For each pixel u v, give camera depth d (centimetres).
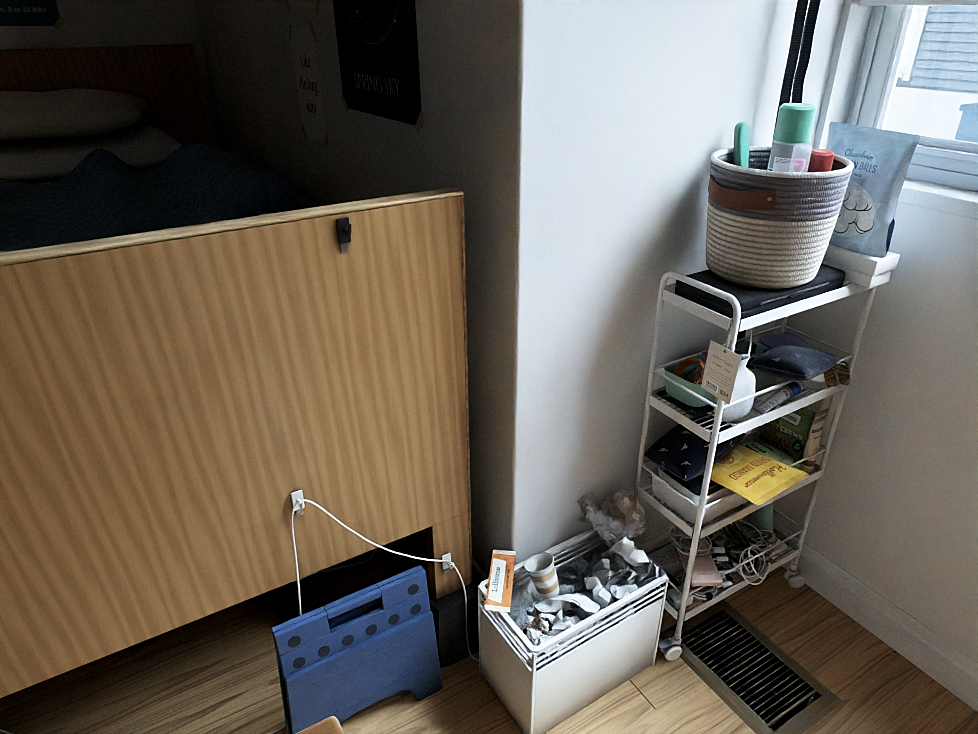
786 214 101.6
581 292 114.0
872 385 131.7
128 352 85.6
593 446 132.4
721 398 109.6
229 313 90.3
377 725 126.5
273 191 142.0
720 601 151.6
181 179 177.5
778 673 140.0
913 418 126.2
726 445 127.1
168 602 103.6
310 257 93.0
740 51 110.6
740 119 117.0
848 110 128.7
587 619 117.1
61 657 98.0
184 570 102.8
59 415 84.4
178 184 176.1
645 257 118.6
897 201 109.9
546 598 127.5
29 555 89.6
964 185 114.5
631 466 141.7
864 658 138.8
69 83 241.6
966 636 127.8
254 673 136.5
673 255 122.1
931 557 130.0
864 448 136.5
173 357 88.8
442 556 130.9
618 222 111.9
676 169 113.9
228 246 86.7
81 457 87.9
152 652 141.1
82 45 247.8
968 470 119.9
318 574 160.2
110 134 215.5
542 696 118.4
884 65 121.3
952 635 130.2
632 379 130.3
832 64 122.9
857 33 121.4
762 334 147.1
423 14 110.2
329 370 101.8
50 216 156.0
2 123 192.4
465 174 111.3
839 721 126.7
